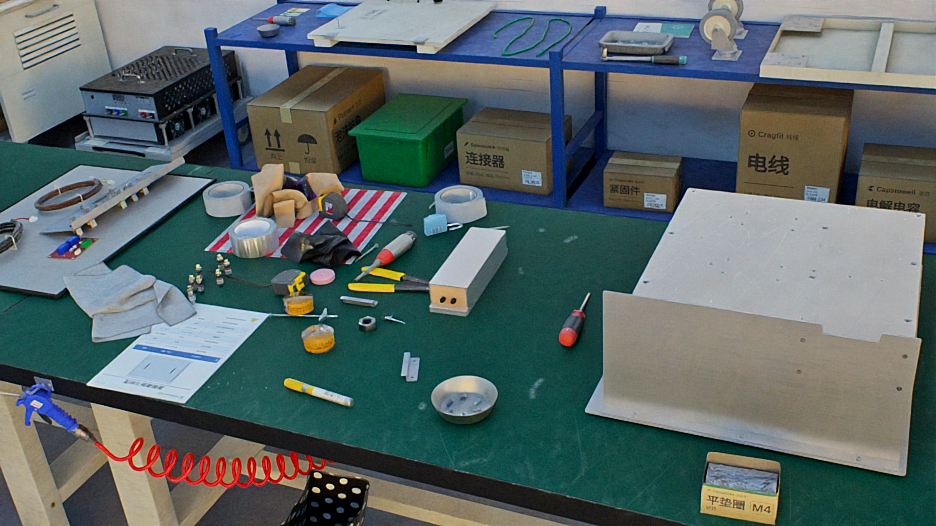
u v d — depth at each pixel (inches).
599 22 154.95
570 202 152.67
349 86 170.47
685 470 60.32
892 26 139.00
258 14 173.89
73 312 81.68
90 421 107.77
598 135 166.93
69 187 101.58
